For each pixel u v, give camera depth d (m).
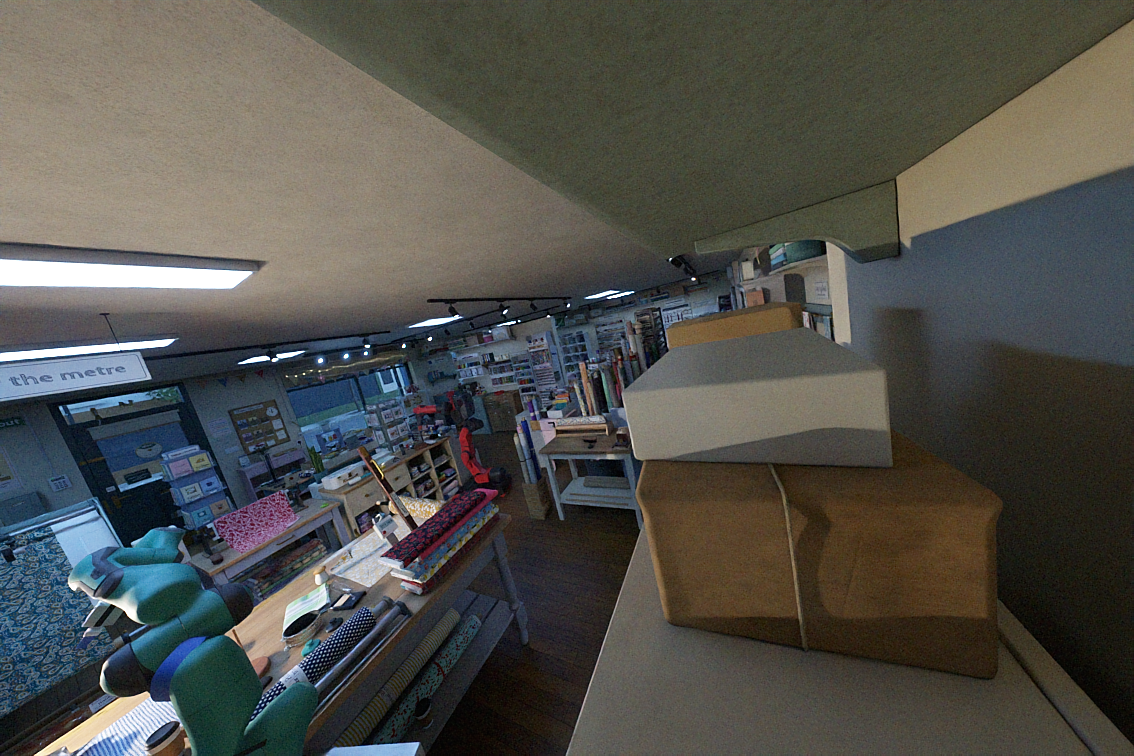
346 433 6.109
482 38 0.079
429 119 0.720
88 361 1.387
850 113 0.163
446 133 0.778
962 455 0.286
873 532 0.130
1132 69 0.140
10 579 1.705
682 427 0.182
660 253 0.451
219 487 3.377
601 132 0.130
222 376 4.941
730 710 0.136
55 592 1.758
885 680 0.135
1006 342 0.224
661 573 0.170
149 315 1.601
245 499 4.986
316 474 3.134
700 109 0.130
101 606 0.851
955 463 0.297
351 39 0.073
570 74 0.097
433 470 3.718
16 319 1.290
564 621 1.999
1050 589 0.218
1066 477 0.196
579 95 0.107
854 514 0.130
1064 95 0.167
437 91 0.092
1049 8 0.116
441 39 0.077
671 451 0.189
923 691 0.129
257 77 0.539
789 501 0.138
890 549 0.129
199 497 3.246
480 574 2.583
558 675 1.693
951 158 0.248
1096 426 0.175
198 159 0.685
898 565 0.129
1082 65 0.158
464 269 2.091
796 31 0.100
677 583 0.169
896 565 0.129
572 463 3.370
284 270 1.413
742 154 0.182
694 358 0.253
